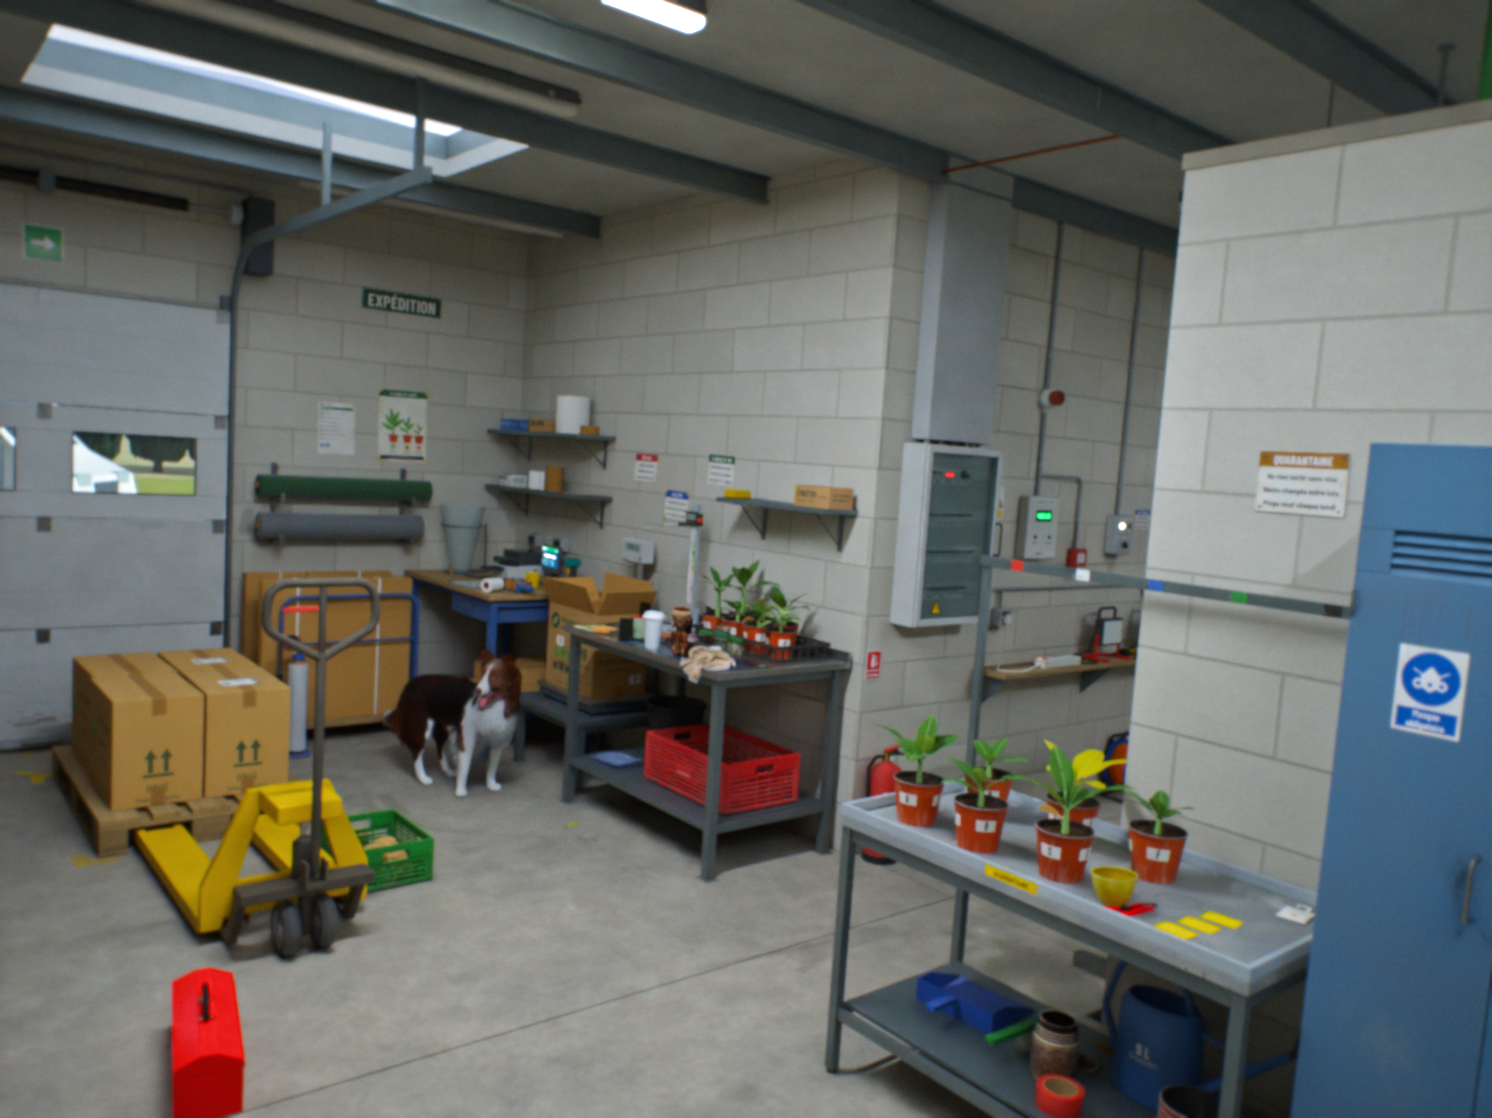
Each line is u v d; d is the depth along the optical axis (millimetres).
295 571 6346
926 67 3642
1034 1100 2663
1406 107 3398
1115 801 5932
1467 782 1934
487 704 5161
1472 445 1940
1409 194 2453
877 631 4796
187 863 4061
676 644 4620
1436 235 2412
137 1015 3167
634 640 4941
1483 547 1915
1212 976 2226
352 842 3874
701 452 5633
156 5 3548
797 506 4744
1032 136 4306
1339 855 2100
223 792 4640
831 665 4714
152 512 5767
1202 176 2824
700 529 5645
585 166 5227
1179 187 4901
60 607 5555
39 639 5510
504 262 6934
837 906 3070
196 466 5871
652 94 3728
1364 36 3167
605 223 6318
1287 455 2660
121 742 4369
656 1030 3274
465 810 5098
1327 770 2598
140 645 5802
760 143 4650
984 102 3948
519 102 4024
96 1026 3096
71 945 3556
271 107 5068
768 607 4988
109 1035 3056
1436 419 2415
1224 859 2793
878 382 4673
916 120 4204
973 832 2798
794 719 5101
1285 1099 2679
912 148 4484
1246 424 2740
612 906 4139
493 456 7036
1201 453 2831
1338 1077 2105
